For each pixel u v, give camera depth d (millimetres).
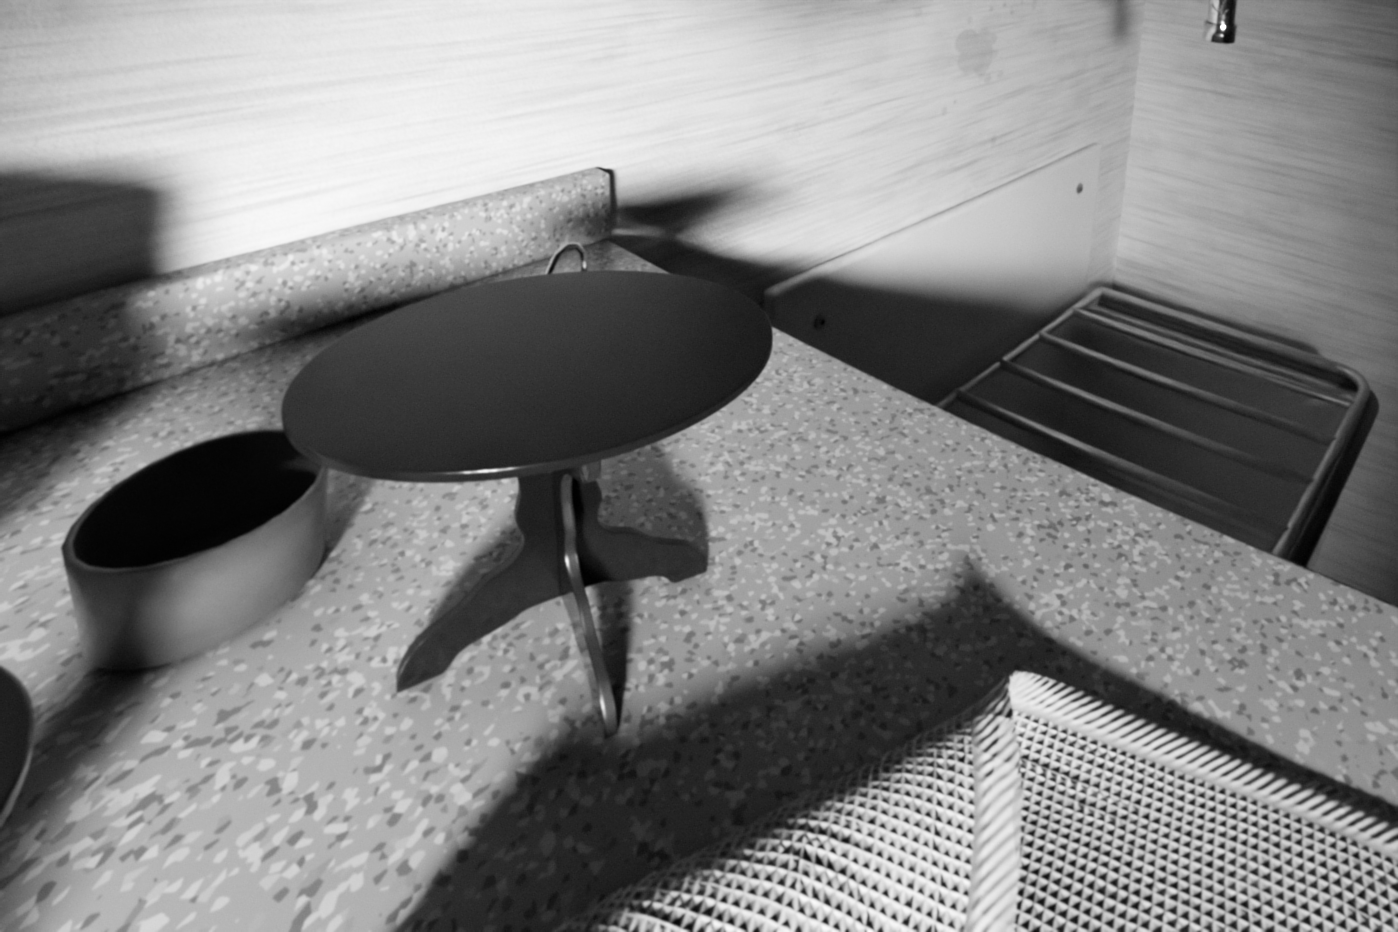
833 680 236
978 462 341
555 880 182
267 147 367
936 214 799
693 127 569
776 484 318
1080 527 307
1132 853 194
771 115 624
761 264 636
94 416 311
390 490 289
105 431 304
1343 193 984
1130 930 180
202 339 340
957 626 259
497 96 457
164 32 331
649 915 161
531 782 201
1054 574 284
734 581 269
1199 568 289
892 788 187
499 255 449
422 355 223
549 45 478
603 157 516
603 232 502
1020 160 913
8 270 305
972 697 234
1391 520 972
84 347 311
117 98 321
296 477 267
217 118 350
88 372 313
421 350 225
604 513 292
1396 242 954
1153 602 273
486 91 451
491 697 220
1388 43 945
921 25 748
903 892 172
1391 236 957
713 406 219
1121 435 1025
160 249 339
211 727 209
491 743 209
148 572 214
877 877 172
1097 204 1080
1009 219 887
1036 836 197
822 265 680
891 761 195
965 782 191
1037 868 190
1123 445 1024
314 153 384
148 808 195
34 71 302
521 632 241
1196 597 276
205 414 316
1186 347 920
